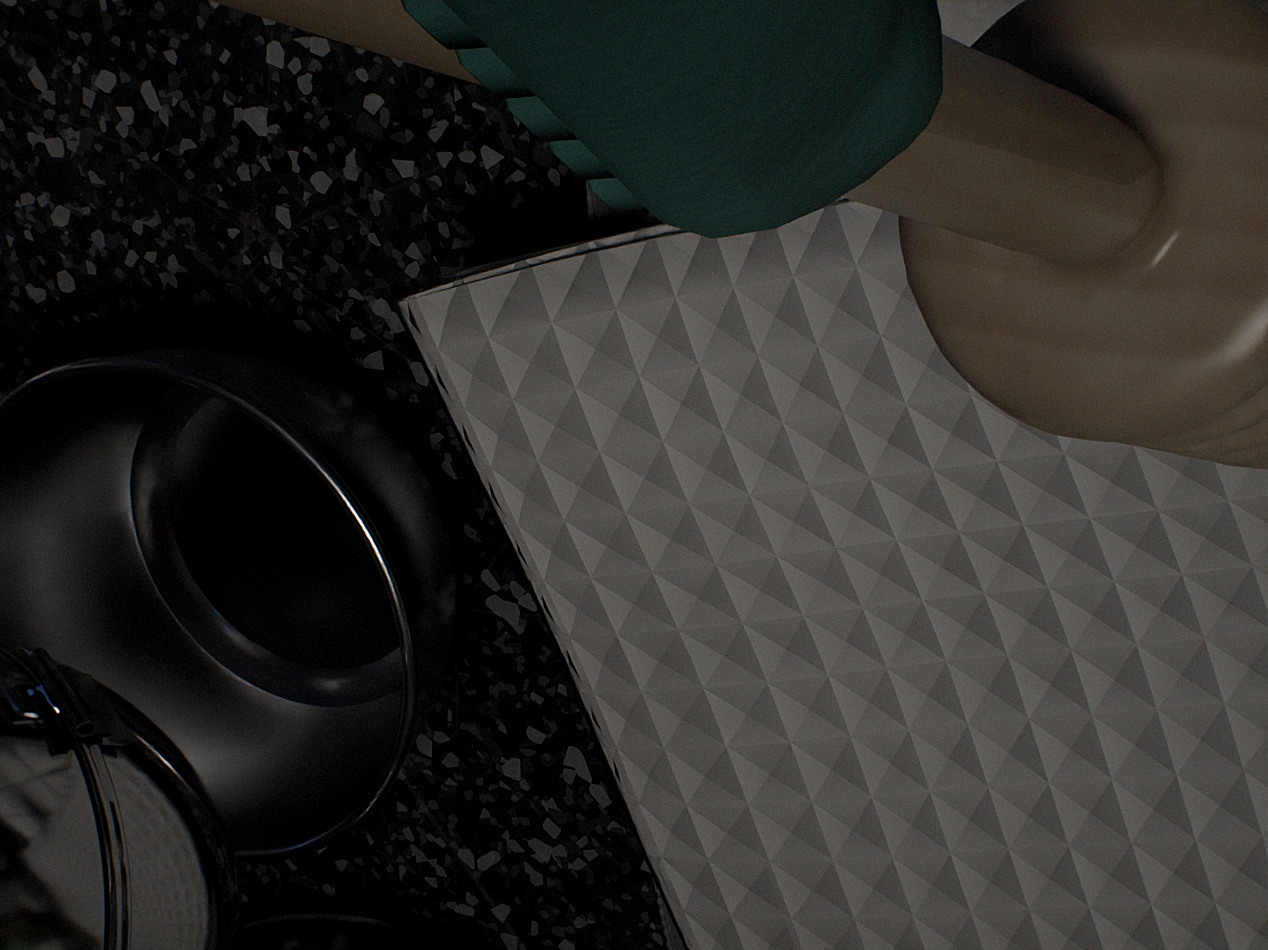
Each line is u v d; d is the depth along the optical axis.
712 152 0.054
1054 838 0.232
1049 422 0.118
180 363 0.263
